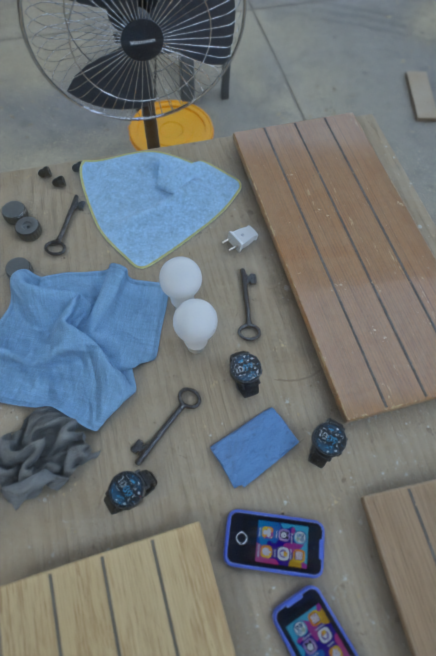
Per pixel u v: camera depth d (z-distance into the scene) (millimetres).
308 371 707
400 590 547
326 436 606
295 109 2039
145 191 851
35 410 640
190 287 645
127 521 607
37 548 590
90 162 871
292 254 755
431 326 704
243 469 631
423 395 655
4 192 844
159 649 516
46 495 619
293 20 2324
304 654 536
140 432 659
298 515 616
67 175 866
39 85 2061
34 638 517
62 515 608
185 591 541
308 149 859
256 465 633
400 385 660
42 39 2204
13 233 804
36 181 857
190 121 1579
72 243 799
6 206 805
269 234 819
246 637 555
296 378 701
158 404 678
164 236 808
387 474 643
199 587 543
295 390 693
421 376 667
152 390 687
